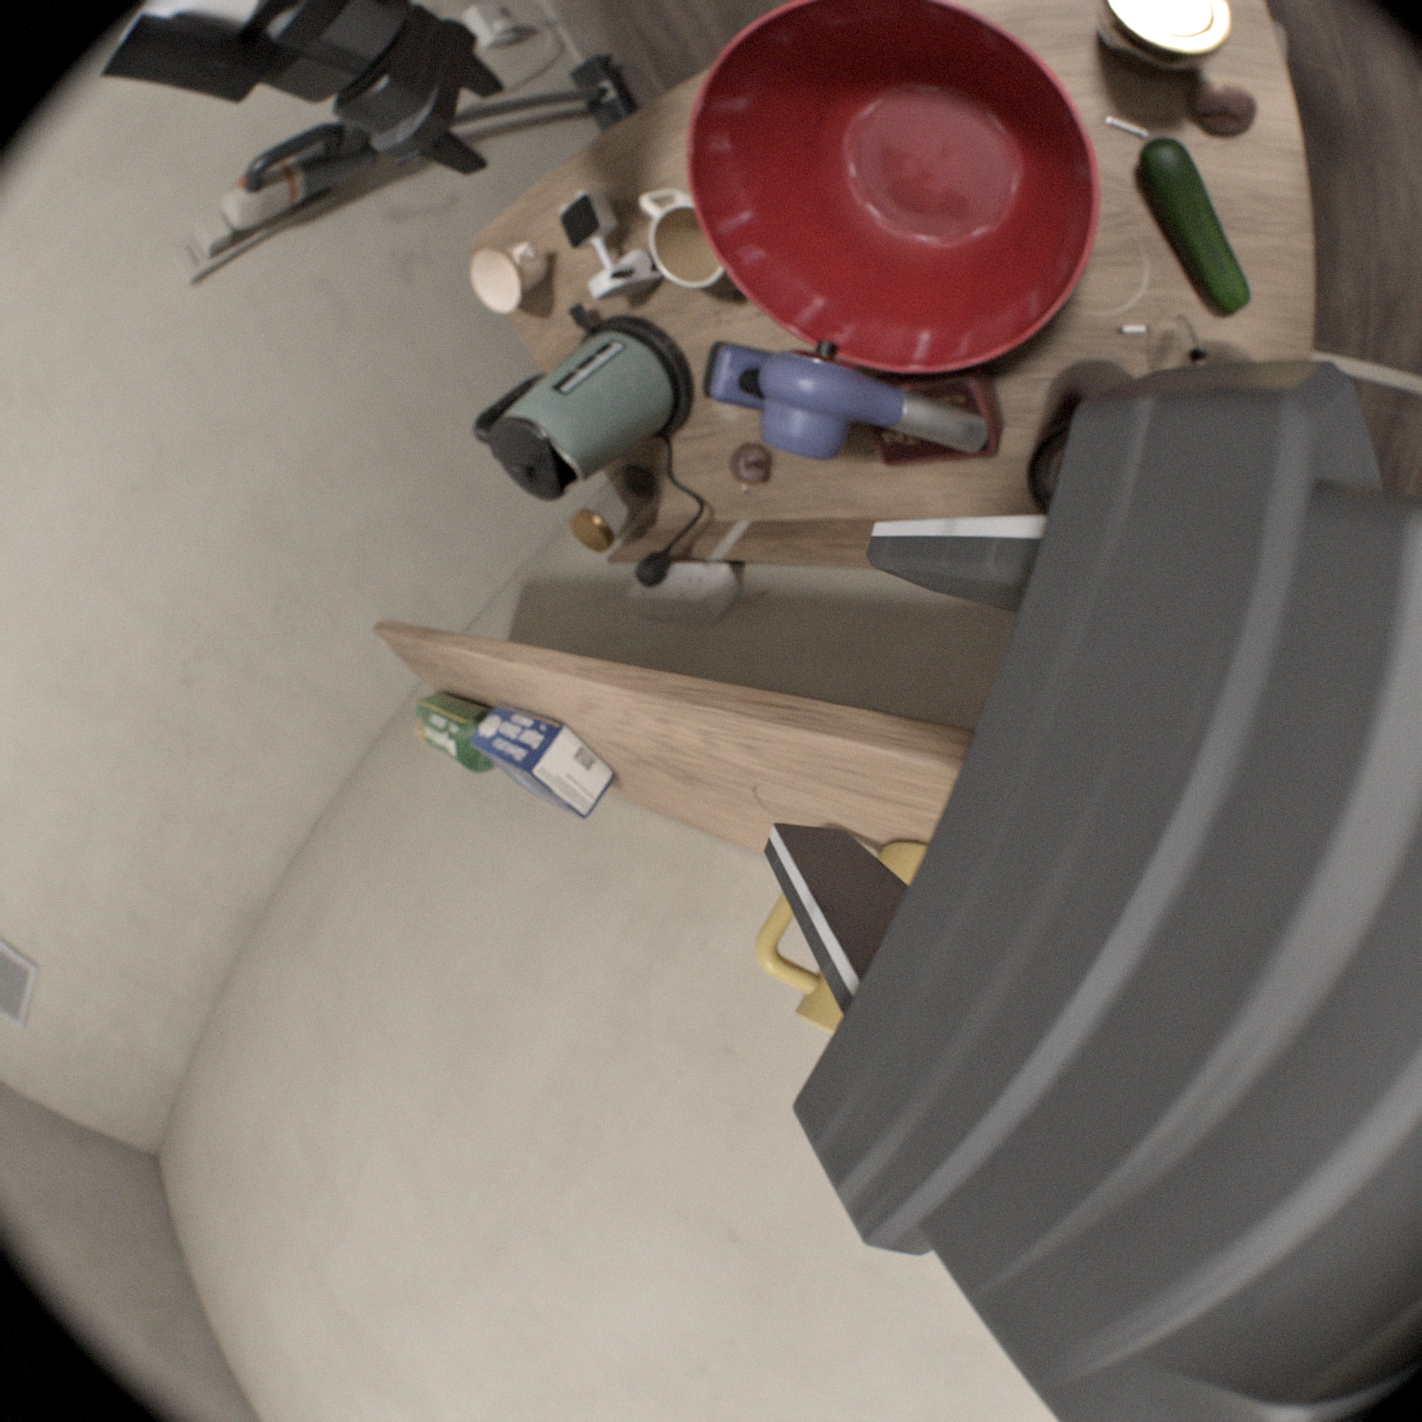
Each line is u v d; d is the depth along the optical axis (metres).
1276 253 0.204
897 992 0.051
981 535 0.071
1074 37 0.151
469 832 0.605
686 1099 0.334
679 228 0.407
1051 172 0.237
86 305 0.232
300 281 0.541
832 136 0.299
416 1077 0.406
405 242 0.662
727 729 0.261
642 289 0.521
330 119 0.410
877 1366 0.166
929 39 0.172
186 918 0.565
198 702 0.586
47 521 0.305
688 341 0.572
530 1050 0.396
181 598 0.538
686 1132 0.317
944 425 0.406
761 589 0.685
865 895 0.099
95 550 0.393
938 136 0.272
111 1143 0.291
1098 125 0.209
